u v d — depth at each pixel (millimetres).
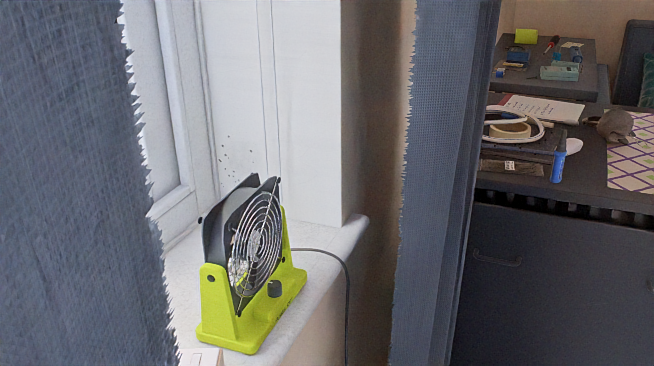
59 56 156
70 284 162
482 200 1816
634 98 2822
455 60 626
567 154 1285
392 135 1010
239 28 744
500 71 1779
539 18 3015
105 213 184
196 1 742
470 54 631
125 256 198
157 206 751
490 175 1212
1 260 130
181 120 762
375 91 871
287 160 804
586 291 1219
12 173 133
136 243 204
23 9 140
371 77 841
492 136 1391
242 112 797
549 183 1176
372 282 1041
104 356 186
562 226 1178
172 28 713
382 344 1206
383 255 1089
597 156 1292
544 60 1952
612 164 1252
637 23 2709
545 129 1430
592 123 1441
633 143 1352
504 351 1362
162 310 227
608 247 1161
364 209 916
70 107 163
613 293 1199
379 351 1189
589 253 1181
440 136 661
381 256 1075
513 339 1338
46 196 149
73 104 164
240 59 763
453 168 690
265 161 818
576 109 1547
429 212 699
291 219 841
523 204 1813
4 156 129
